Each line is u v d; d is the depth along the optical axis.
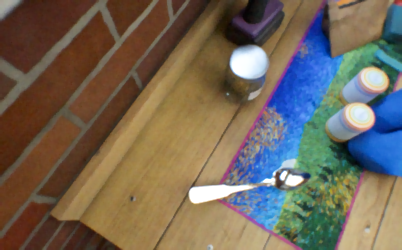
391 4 0.553
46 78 0.248
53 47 0.237
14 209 0.301
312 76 0.515
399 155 0.387
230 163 0.453
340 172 0.450
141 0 0.317
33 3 0.201
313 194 0.437
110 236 0.413
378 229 0.422
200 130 0.475
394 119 0.416
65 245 0.475
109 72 0.332
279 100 0.496
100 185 0.428
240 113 0.487
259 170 0.450
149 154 0.459
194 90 0.503
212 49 0.536
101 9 0.266
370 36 0.521
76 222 0.468
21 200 0.304
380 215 0.427
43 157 0.300
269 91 0.503
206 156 0.459
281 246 0.410
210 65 0.523
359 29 0.504
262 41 0.514
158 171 0.449
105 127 0.391
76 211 0.397
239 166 0.452
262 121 0.481
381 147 0.406
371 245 0.412
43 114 0.267
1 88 0.212
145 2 0.326
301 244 0.410
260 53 0.414
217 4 0.499
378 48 0.539
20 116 0.243
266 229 0.417
